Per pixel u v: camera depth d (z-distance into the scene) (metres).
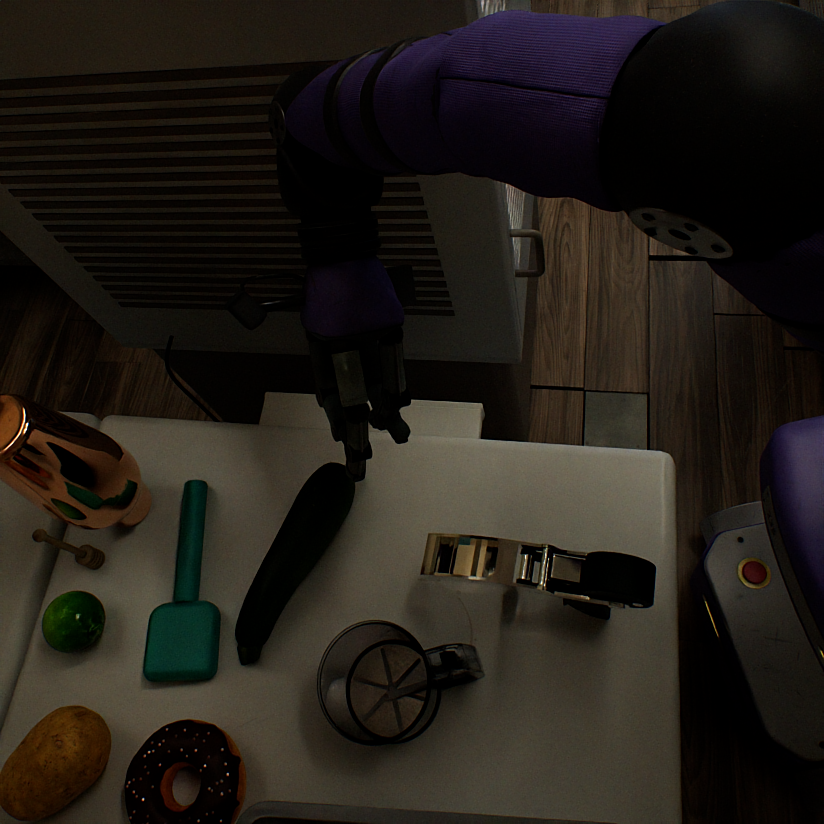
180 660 0.755
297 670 0.750
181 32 0.691
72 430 0.715
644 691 0.682
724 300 1.766
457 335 1.111
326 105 0.497
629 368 1.738
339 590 0.777
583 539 0.751
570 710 0.687
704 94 0.286
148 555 0.836
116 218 0.970
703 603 1.349
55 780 0.689
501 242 0.900
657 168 0.301
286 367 1.324
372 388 0.654
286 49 0.691
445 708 0.708
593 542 0.747
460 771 0.683
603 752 0.667
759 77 0.281
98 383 2.018
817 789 1.231
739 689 1.245
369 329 0.585
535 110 0.344
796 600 0.699
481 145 0.374
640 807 0.644
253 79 0.729
